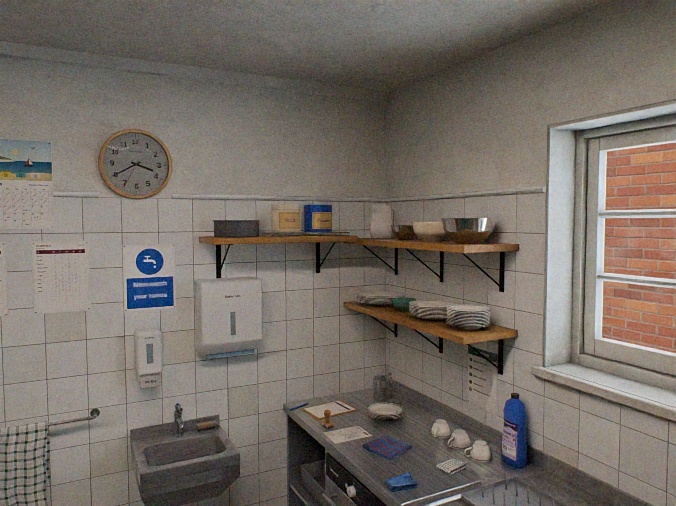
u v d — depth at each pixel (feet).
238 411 8.427
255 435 8.580
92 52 7.083
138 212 7.585
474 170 7.404
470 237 6.631
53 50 6.888
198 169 7.946
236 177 8.220
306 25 6.125
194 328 8.045
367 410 8.419
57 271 7.137
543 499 5.712
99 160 7.179
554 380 6.147
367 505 6.350
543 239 6.354
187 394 8.046
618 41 5.419
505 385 6.989
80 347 7.326
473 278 7.490
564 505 5.513
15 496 6.865
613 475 5.611
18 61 6.822
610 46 5.501
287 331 8.748
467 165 7.532
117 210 7.457
